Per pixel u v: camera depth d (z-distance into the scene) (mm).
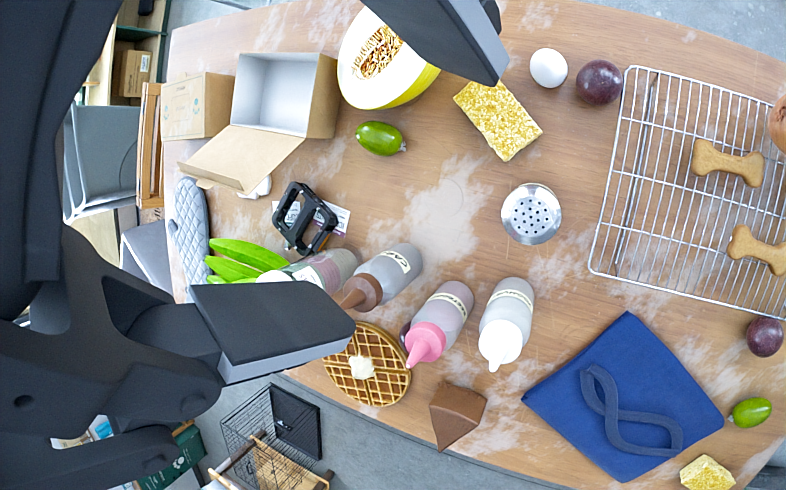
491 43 56
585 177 380
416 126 450
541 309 442
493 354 308
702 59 282
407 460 1874
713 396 358
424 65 330
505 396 496
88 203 1122
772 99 252
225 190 632
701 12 800
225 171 414
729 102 262
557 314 434
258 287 77
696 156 288
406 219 490
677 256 352
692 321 357
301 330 71
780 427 308
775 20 662
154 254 1294
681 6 828
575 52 346
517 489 1613
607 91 303
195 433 3041
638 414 388
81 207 1134
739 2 714
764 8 670
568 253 411
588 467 465
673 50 295
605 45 329
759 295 308
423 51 69
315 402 2057
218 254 689
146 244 1300
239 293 71
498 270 454
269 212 594
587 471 468
